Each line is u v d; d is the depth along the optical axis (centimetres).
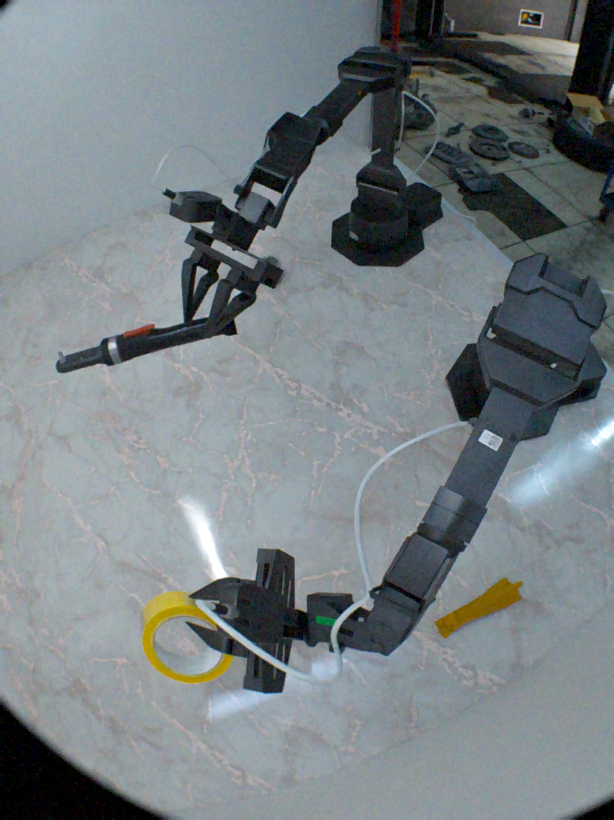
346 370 81.7
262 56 93.9
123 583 55.9
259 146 114.2
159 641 51.3
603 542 63.5
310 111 58.4
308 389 78.9
